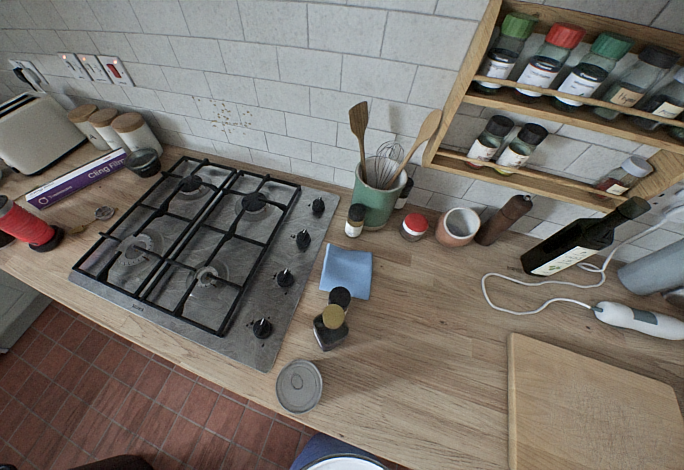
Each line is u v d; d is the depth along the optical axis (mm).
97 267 568
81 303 521
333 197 704
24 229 535
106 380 1176
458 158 466
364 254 579
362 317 511
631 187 412
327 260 545
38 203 666
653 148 377
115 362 1227
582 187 420
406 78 442
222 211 672
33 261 582
